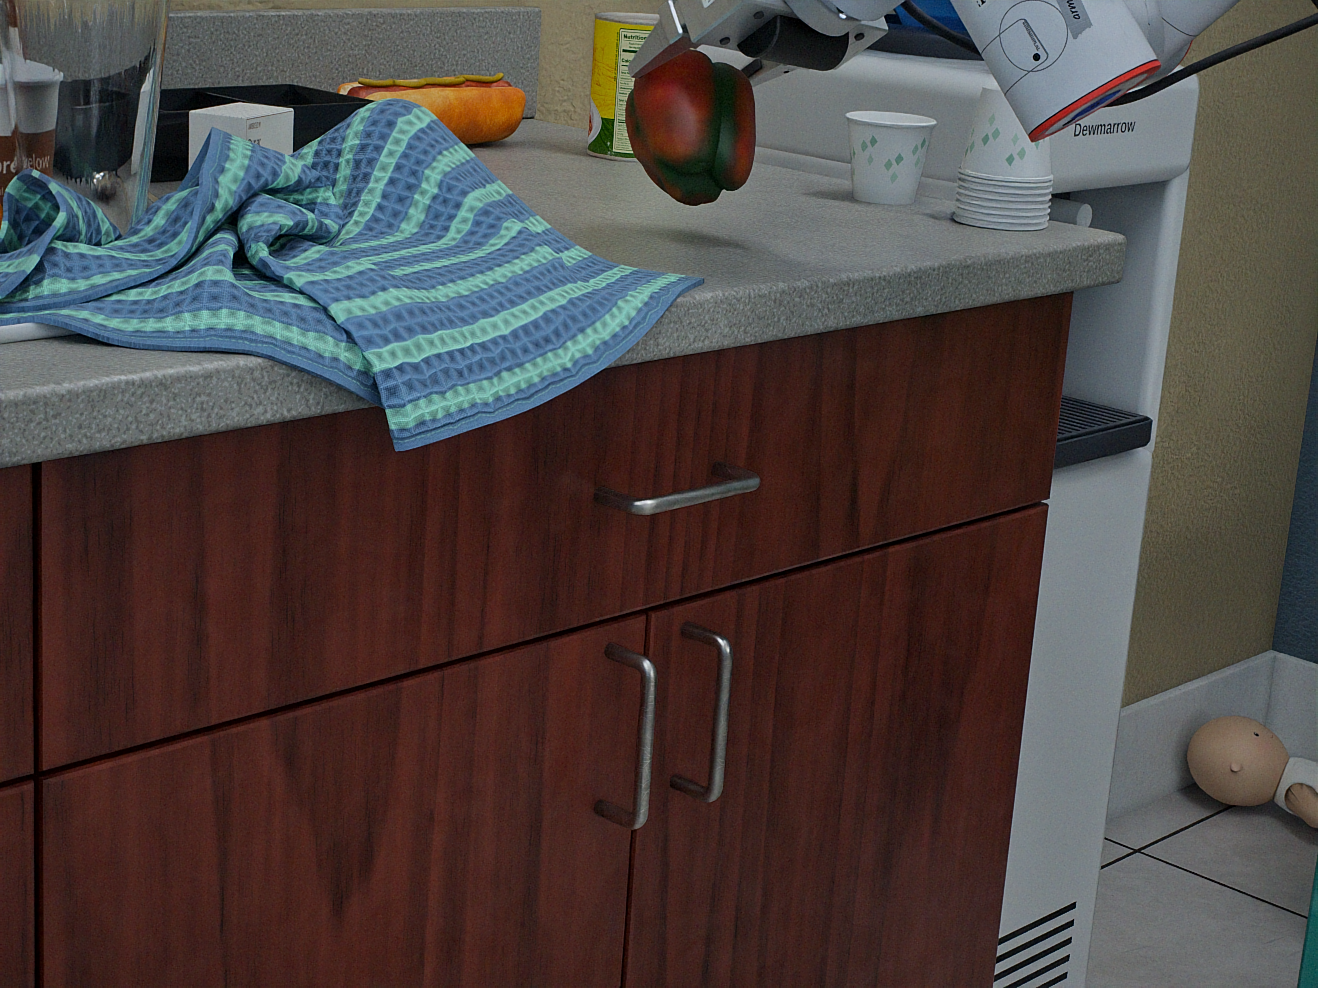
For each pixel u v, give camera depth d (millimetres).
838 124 1937
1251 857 2863
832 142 1944
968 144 1575
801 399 1418
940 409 1523
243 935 1196
